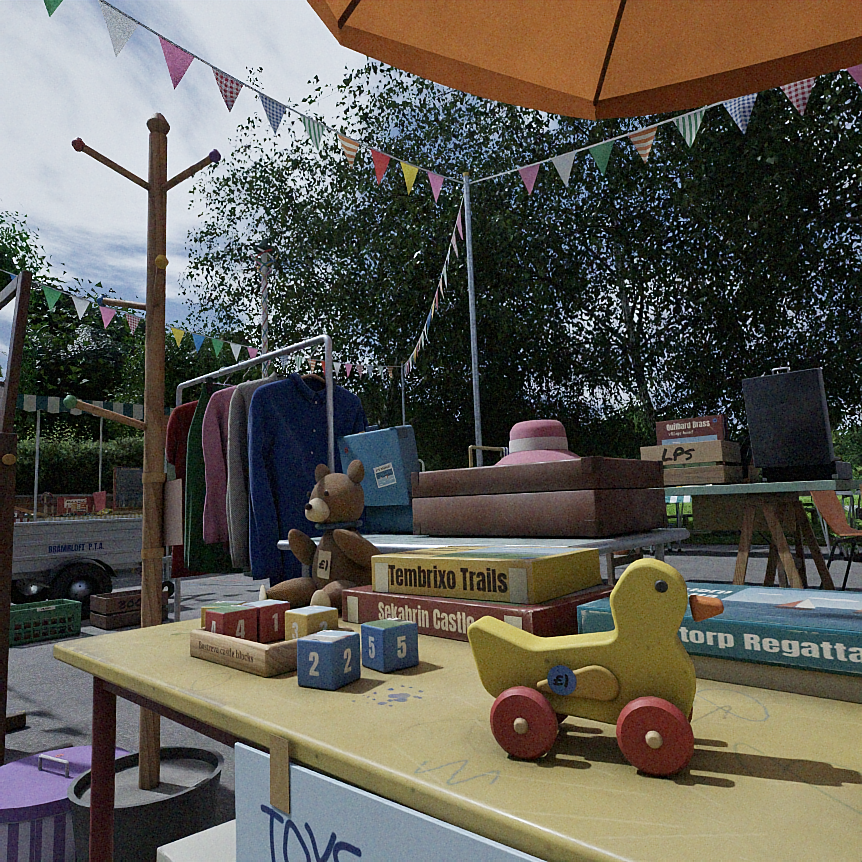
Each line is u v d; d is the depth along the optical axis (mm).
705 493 2721
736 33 1942
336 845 404
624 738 367
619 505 1324
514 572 723
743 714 457
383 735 442
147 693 618
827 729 422
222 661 661
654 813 319
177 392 2816
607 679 387
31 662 3124
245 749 482
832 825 302
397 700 519
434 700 517
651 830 303
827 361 8360
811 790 338
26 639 3595
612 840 296
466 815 341
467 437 12900
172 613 4496
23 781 1345
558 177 8941
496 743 420
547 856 306
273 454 1983
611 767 376
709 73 2056
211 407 2160
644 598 388
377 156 4238
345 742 432
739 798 332
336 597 940
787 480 2737
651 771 360
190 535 2209
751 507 2645
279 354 2276
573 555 793
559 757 393
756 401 2696
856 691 472
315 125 3841
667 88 2111
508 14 1858
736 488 2636
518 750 390
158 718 1200
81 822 1078
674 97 2101
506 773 373
